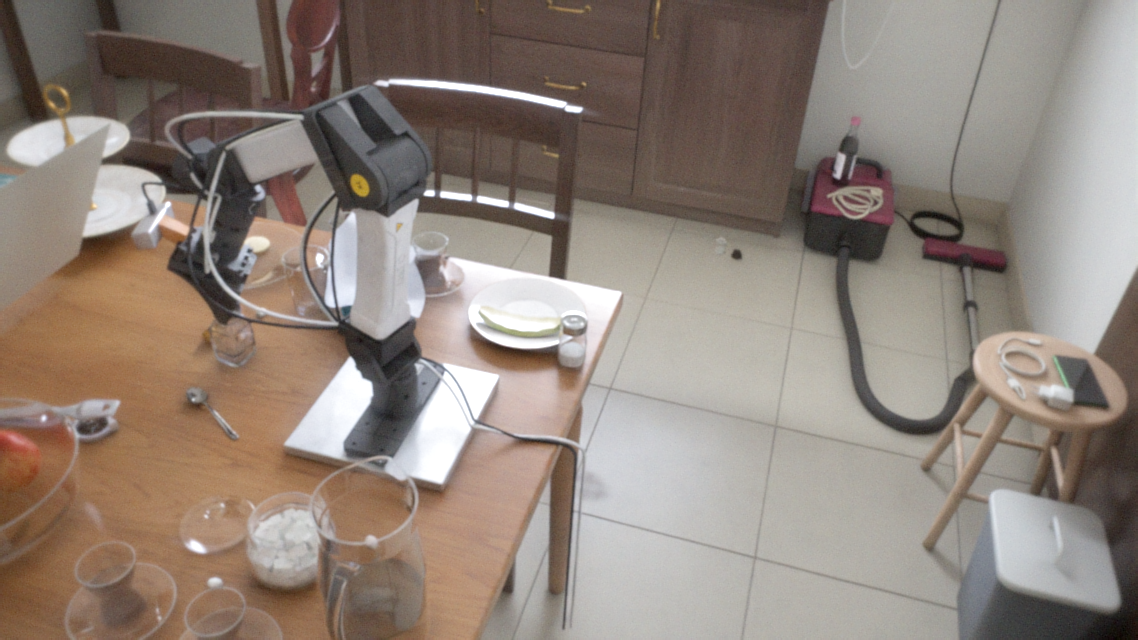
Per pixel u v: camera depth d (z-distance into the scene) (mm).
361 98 1040
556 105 1780
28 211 1294
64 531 1101
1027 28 2940
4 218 1246
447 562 1091
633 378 2538
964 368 2644
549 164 3244
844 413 2463
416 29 3096
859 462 2317
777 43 2783
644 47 2906
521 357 1407
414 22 3083
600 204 3308
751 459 2307
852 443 2373
